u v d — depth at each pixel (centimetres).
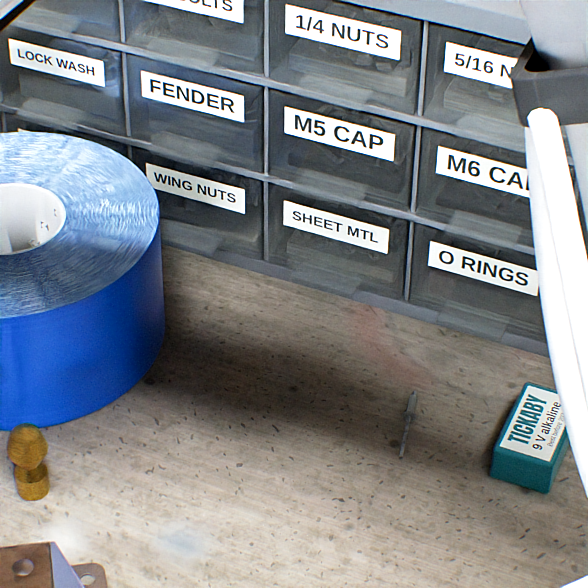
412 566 62.2
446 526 63.8
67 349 65.5
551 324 36.8
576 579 61.7
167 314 73.7
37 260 66.3
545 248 35.7
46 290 64.8
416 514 64.3
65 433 67.7
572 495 65.2
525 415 66.3
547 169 33.1
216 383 70.2
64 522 63.8
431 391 69.9
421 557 62.6
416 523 64.0
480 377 70.7
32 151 72.4
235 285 75.4
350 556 62.6
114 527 63.6
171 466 66.3
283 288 75.3
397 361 71.4
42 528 63.5
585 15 32.7
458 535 63.5
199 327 73.1
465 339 72.6
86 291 64.8
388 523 64.0
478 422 68.5
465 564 62.3
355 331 73.0
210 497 65.0
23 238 72.4
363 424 68.3
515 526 63.8
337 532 63.6
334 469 66.3
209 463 66.4
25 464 62.9
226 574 61.8
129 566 62.0
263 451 67.0
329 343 72.3
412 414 68.0
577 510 64.5
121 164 71.7
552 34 33.5
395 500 64.9
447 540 63.3
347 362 71.3
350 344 72.3
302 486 65.5
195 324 73.2
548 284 36.2
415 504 64.8
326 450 67.1
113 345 67.2
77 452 66.8
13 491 65.0
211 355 71.6
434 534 63.5
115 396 69.1
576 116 33.7
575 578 61.7
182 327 73.0
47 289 64.8
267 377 70.5
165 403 69.2
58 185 70.4
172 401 69.3
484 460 66.7
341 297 74.8
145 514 64.2
